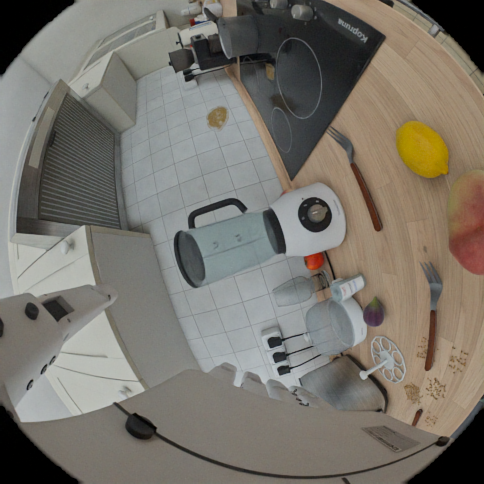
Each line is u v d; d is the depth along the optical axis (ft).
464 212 0.165
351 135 0.709
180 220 2.015
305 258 1.697
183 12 1.646
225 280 1.972
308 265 1.665
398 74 0.247
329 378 1.189
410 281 0.585
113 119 1.757
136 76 2.112
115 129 1.957
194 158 2.047
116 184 1.911
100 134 1.579
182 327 1.957
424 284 0.489
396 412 0.505
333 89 0.615
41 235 0.708
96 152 1.506
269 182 2.010
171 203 2.027
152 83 2.158
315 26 0.363
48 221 0.793
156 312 1.590
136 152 2.080
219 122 2.064
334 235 1.077
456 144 0.188
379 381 0.838
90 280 0.943
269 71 1.091
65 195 1.009
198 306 1.965
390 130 0.455
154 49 1.652
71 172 1.088
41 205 0.721
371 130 0.560
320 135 0.960
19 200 0.489
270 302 1.949
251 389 0.212
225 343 1.937
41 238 0.736
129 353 0.978
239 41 0.856
